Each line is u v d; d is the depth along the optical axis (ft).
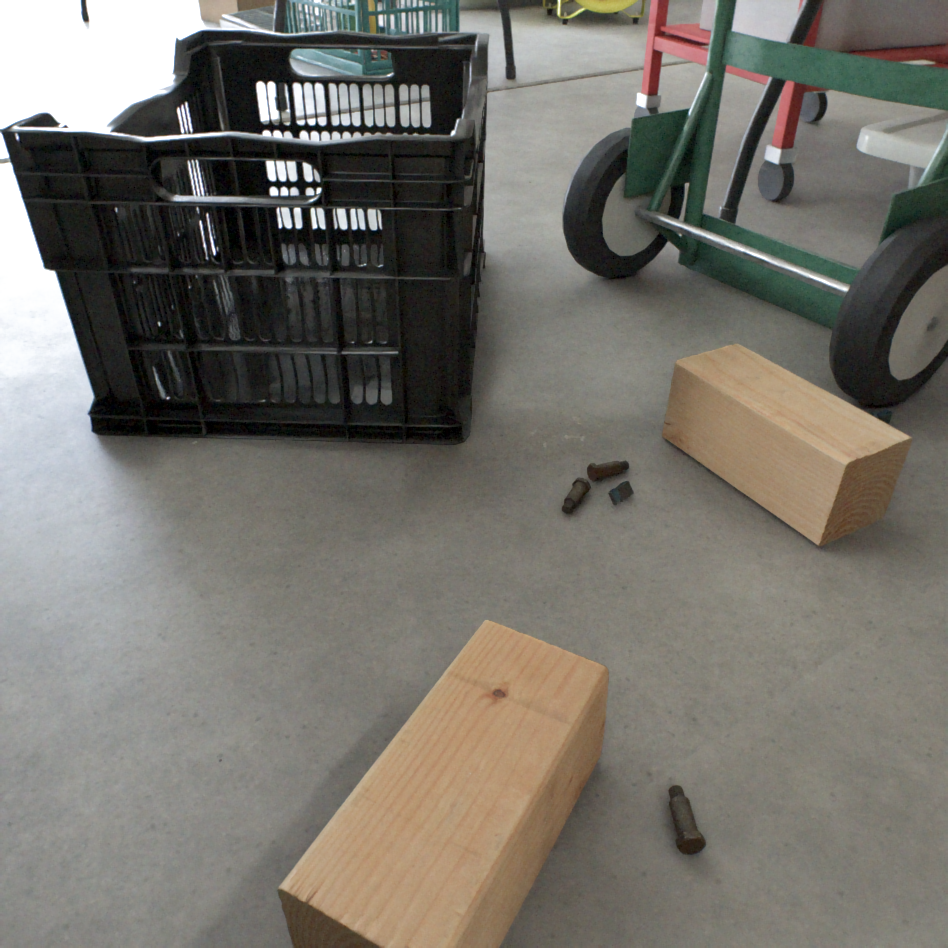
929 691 2.041
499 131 6.266
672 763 1.872
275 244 2.543
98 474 2.734
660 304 3.825
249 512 2.581
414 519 2.560
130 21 10.377
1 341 3.481
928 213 2.935
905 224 2.881
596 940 1.563
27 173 2.414
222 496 2.645
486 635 1.788
